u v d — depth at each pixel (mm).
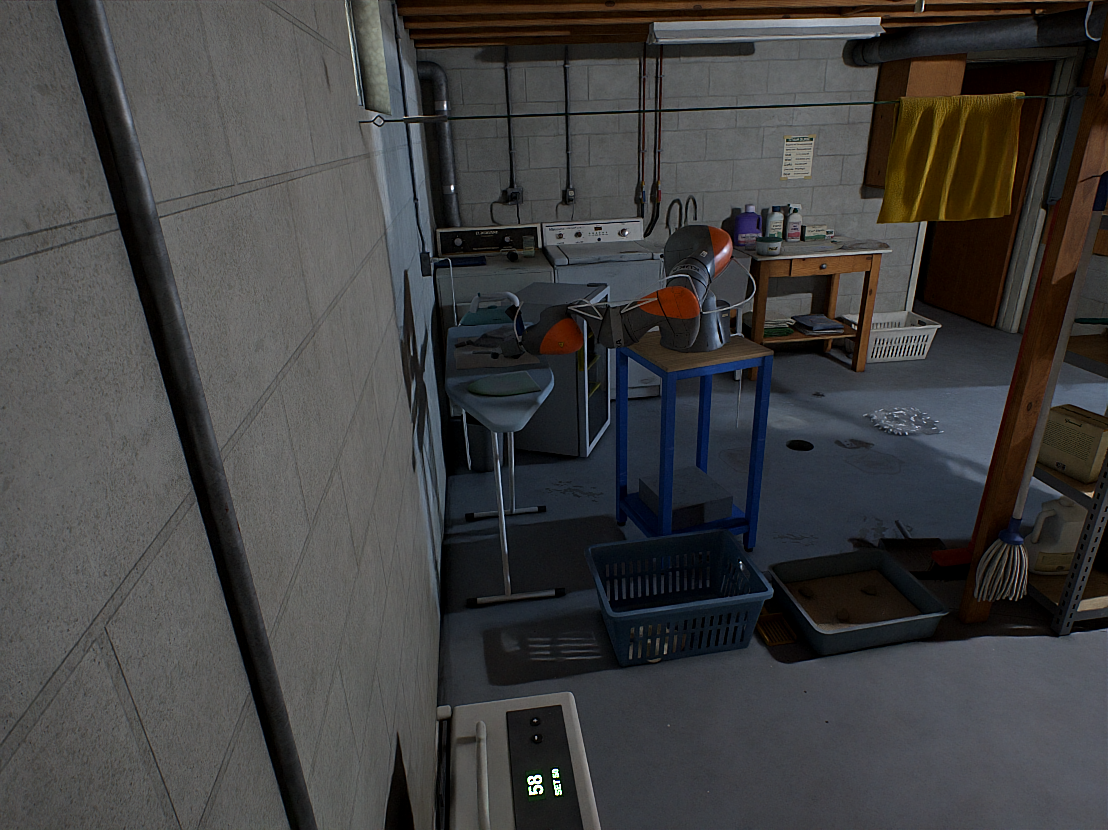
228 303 619
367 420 1302
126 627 405
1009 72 5182
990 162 1734
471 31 3649
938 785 1806
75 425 372
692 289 2222
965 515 3009
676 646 2232
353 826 919
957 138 1700
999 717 2001
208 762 499
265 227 752
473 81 4237
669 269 2447
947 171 1731
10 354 325
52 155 372
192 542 503
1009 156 1740
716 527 2721
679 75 4383
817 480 3348
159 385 473
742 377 4729
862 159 4754
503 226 4405
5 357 321
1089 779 1806
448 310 3941
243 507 613
